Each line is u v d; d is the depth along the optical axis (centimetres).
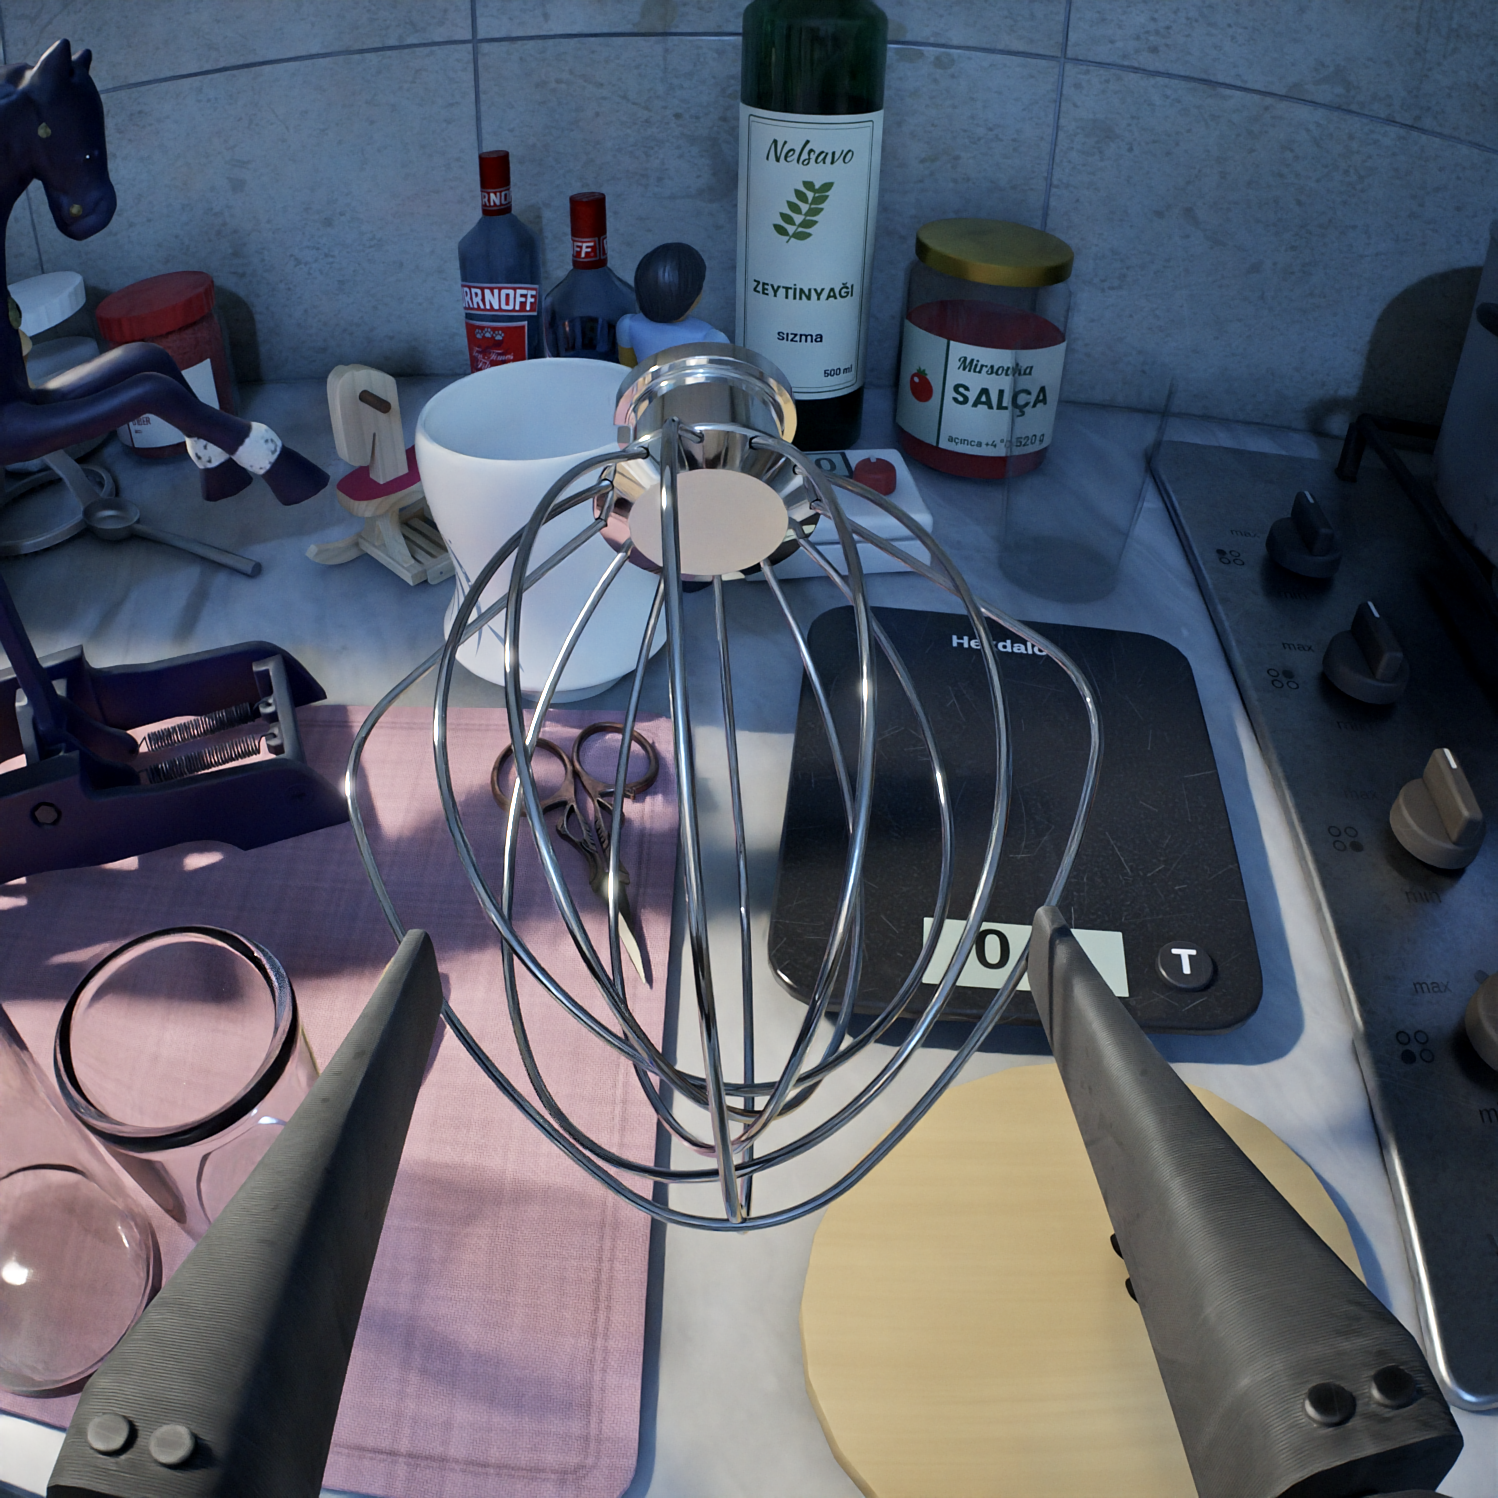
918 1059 33.7
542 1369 25.9
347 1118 12.1
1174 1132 11.5
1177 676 44.3
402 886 37.3
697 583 50.1
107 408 28.7
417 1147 30.4
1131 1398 24.8
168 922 35.6
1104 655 45.1
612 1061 32.9
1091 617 50.0
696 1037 34.1
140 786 35.0
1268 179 55.5
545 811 39.7
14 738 38.0
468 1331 26.5
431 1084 31.9
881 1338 26.2
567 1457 24.3
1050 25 51.3
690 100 55.3
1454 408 47.9
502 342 54.5
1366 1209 29.5
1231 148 54.6
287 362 65.9
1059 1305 26.7
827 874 36.5
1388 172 54.1
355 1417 24.5
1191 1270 10.0
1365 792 41.2
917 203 58.6
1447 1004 33.9
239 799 36.6
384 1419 24.5
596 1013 34.1
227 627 48.1
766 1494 24.2
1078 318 62.3
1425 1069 32.1
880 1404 24.9
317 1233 10.6
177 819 35.9
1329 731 43.7
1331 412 64.4
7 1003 32.6
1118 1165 12.2
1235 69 51.6
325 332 64.6
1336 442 64.9
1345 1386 8.1
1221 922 35.3
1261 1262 9.6
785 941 34.5
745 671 46.5
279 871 37.5
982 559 53.0
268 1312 9.4
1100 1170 12.8
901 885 36.2
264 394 65.4
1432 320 59.6
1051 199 57.8
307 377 66.6
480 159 49.5
